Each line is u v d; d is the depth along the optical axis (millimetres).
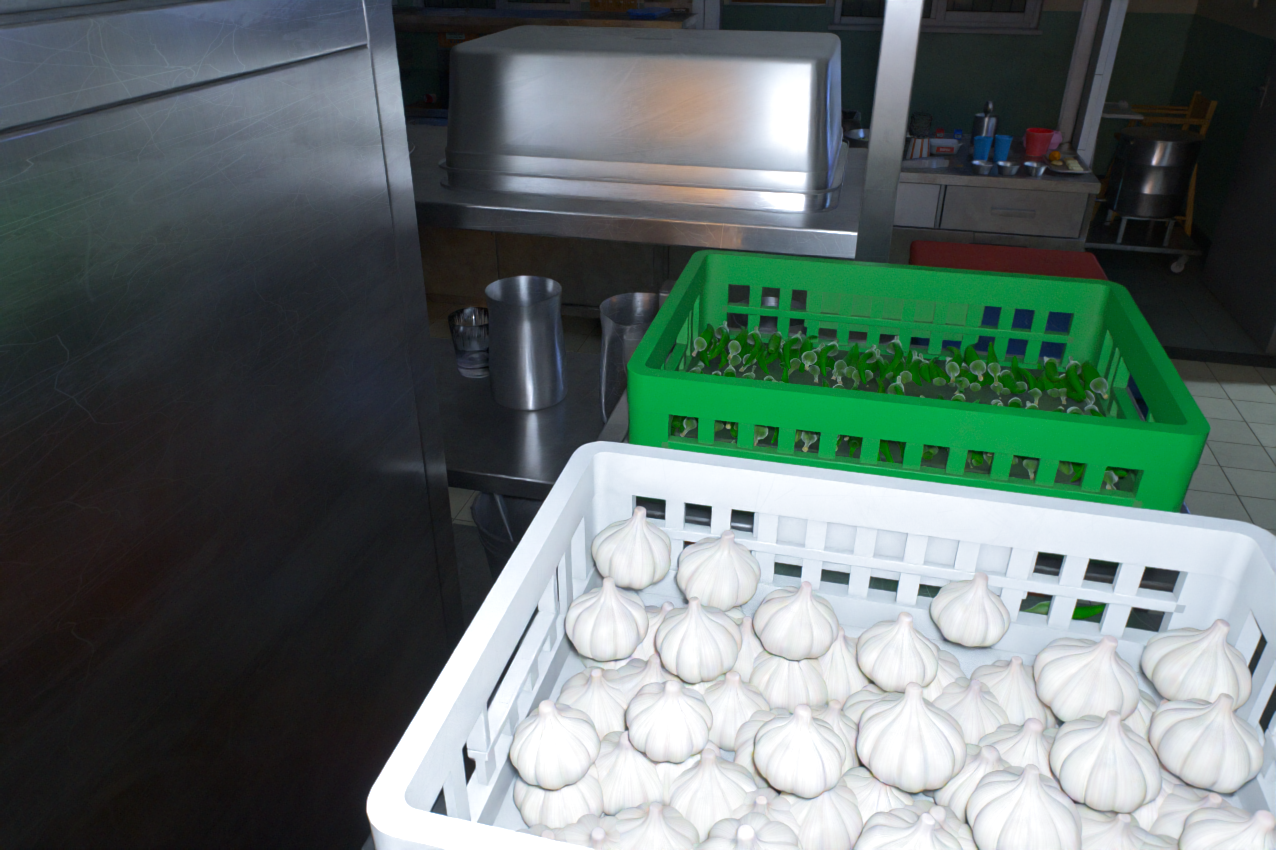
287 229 850
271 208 823
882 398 645
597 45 1149
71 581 652
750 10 6732
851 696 512
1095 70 3738
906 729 421
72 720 668
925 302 898
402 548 1163
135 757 737
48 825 658
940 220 3765
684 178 1135
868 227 1041
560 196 1175
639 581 544
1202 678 455
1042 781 397
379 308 1034
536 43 1168
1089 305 854
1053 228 3550
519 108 1154
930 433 643
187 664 785
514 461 1378
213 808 845
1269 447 3498
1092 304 853
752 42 1174
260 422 845
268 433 859
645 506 741
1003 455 643
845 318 920
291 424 893
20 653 617
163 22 674
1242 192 4667
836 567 589
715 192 1134
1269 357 4208
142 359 693
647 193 1156
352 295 974
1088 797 412
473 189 1200
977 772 456
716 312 951
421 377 1158
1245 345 4325
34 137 581
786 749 418
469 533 1966
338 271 942
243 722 874
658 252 4029
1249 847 371
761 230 1076
